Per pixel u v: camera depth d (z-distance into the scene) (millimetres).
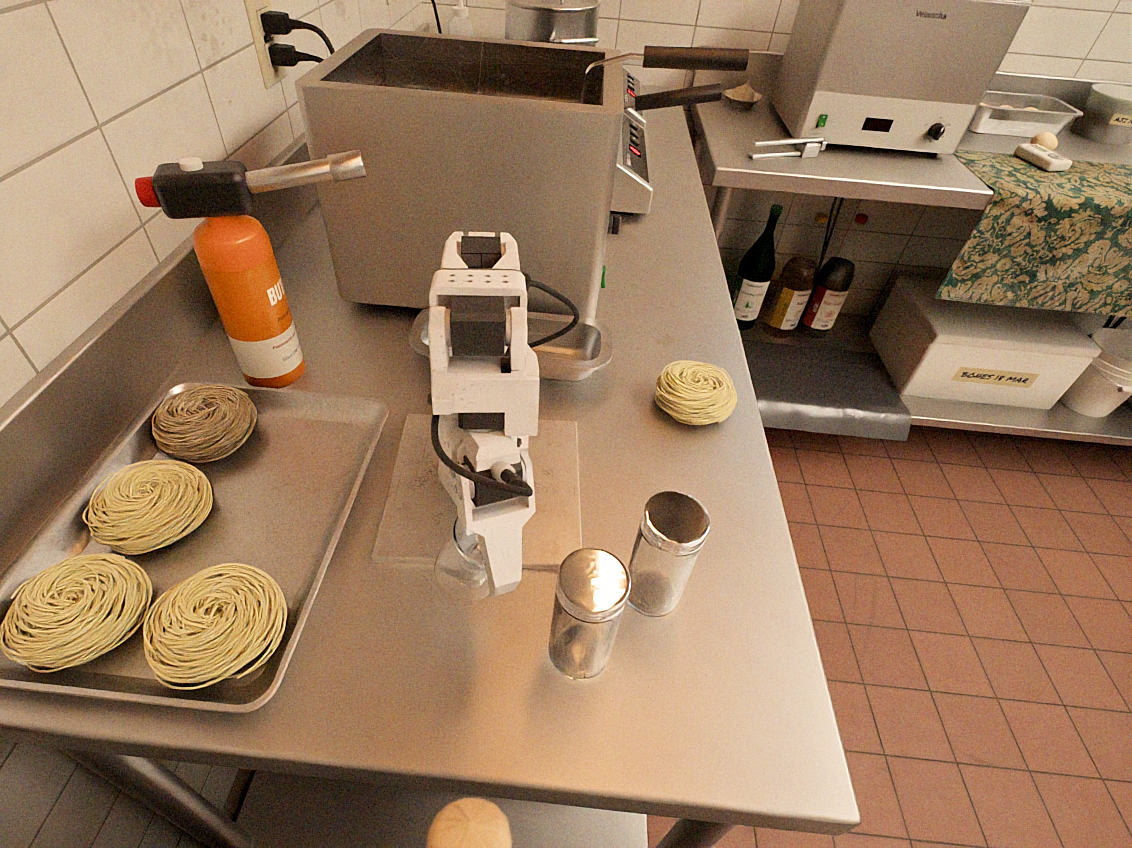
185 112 698
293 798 949
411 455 607
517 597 511
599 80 799
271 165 875
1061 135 1527
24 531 514
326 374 703
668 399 669
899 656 1413
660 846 691
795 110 1347
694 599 519
